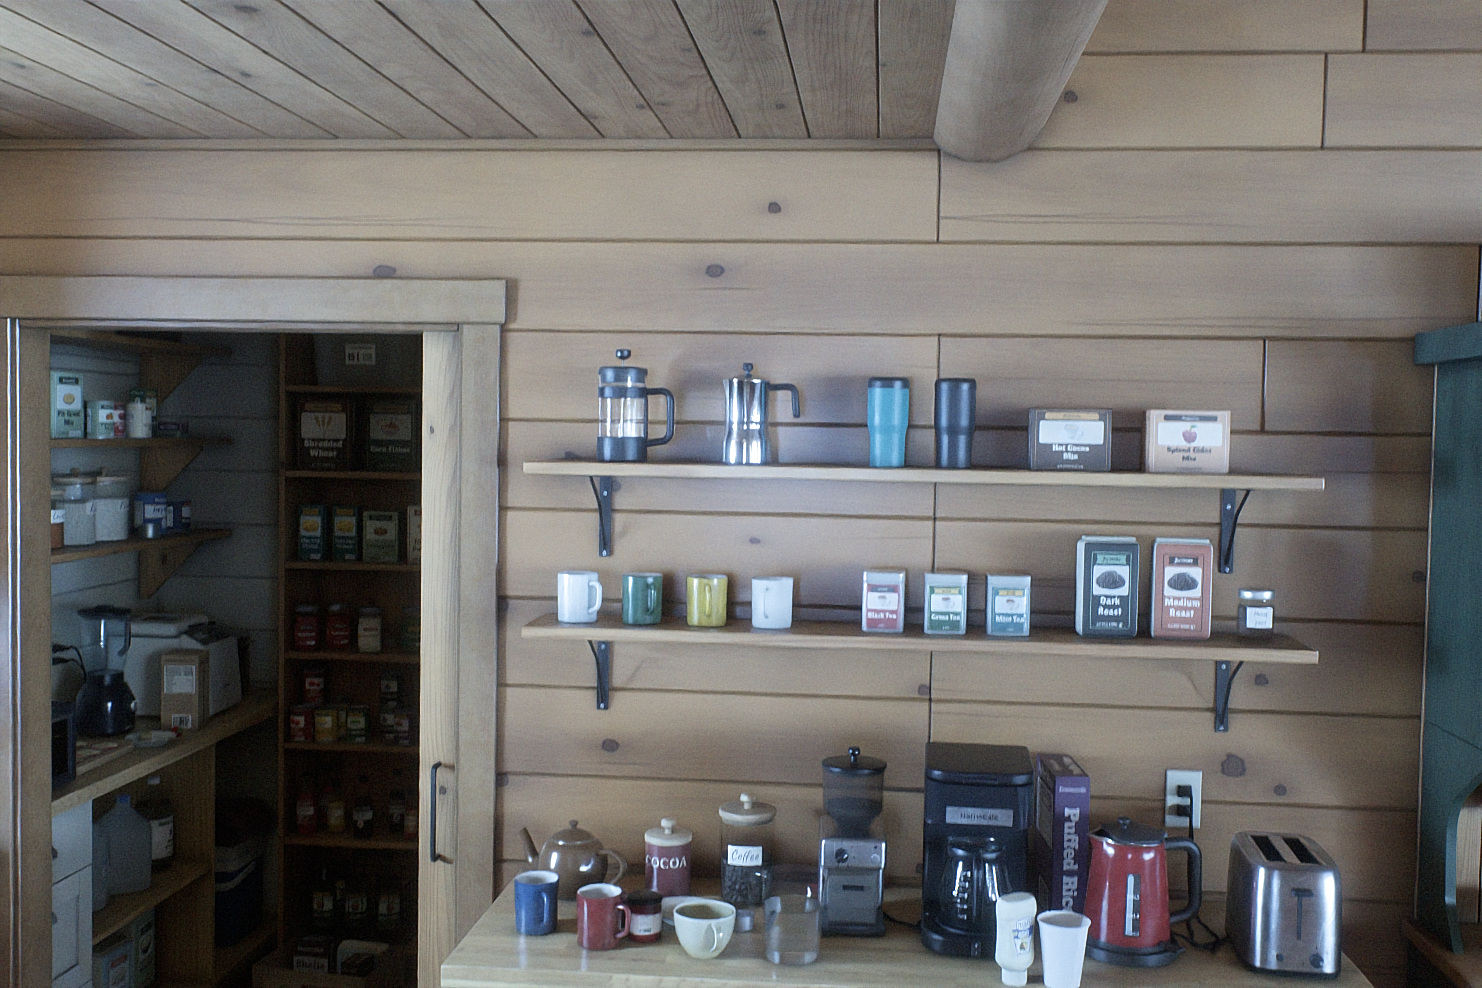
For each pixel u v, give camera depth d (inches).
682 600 118.03
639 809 119.06
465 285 117.75
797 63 91.81
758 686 117.74
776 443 116.75
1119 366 113.93
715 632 109.05
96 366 184.26
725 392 111.94
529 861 114.67
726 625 112.83
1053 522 115.01
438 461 121.11
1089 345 114.08
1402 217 111.46
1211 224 112.82
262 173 119.76
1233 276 112.83
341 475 186.01
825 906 109.20
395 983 180.67
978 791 100.51
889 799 117.08
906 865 117.18
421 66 94.32
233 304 119.65
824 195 115.50
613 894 103.83
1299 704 113.71
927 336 115.26
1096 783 115.46
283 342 185.90
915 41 86.19
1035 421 109.09
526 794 119.90
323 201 119.37
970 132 103.77
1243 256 112.70
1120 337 113.97
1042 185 113.90
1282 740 113.95
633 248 117.16
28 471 124.22
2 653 123.06
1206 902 114.50
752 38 86.17
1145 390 113.82
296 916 193.60
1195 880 103.11
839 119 107.97
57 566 176.61
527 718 119.63
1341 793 113.70
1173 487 113.93
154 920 175.30
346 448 188.19
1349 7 111.18
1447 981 105.58
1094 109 113.27
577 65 93.32
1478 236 110.99
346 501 197.88
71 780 144.33
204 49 91.04
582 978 97.37
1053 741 115.64
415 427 189.84
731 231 116.32
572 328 117.88
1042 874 111.72
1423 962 110.24
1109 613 109.09
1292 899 98.22
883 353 115.60
